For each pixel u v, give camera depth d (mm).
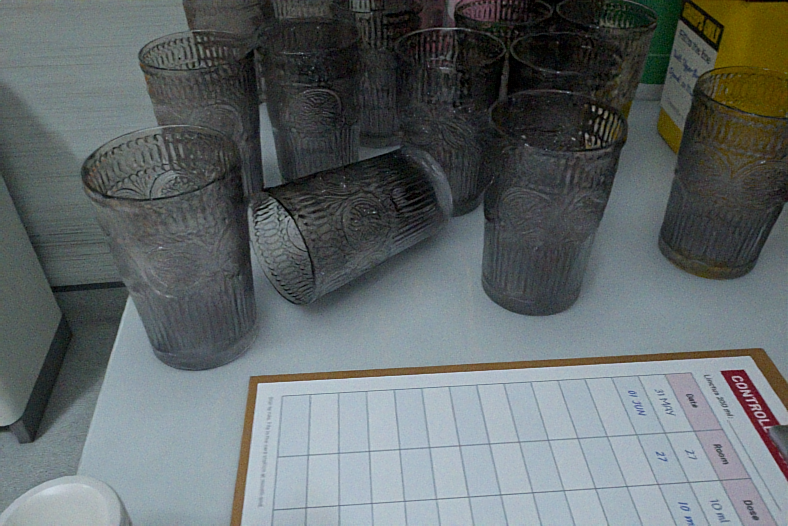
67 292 1689
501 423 359
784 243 494
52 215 1545
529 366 393
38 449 1418
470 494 325
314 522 313
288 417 362
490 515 316
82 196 1524
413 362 400
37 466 1385
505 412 365
